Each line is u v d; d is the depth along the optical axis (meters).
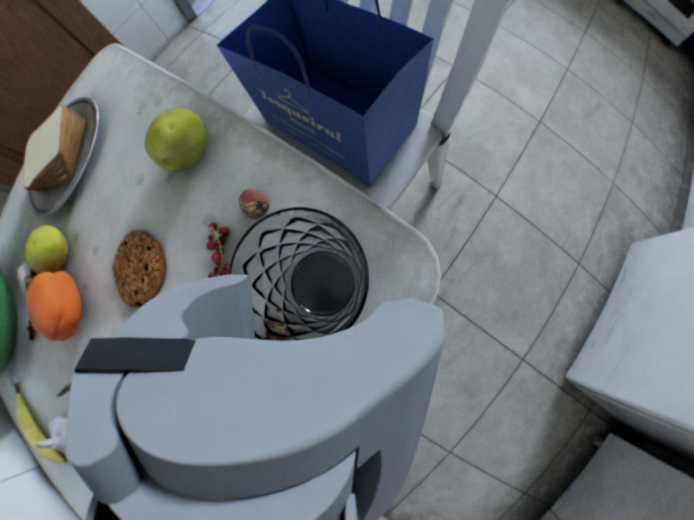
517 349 0.905
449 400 0.898
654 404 0.428
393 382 0.065
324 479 0.050
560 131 1.007
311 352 0.074
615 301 0.806
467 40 0.364
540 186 0.981
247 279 0.147
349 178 0.572
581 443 0.818
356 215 0.282
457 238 0.977
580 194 0.964
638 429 0.651
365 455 0.062
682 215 0.906
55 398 0.276
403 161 0.569
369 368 0.069
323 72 0.599
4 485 0.174
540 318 0.913
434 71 1.081
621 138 0.983
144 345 0.064
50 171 0.284
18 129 0.700
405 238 0.275
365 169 0.496
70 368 0.281
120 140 0.323
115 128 0.328
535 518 0.777
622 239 0.924
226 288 0.120
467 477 0.844
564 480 0.797
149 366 0.058
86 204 0.314
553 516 0.654
